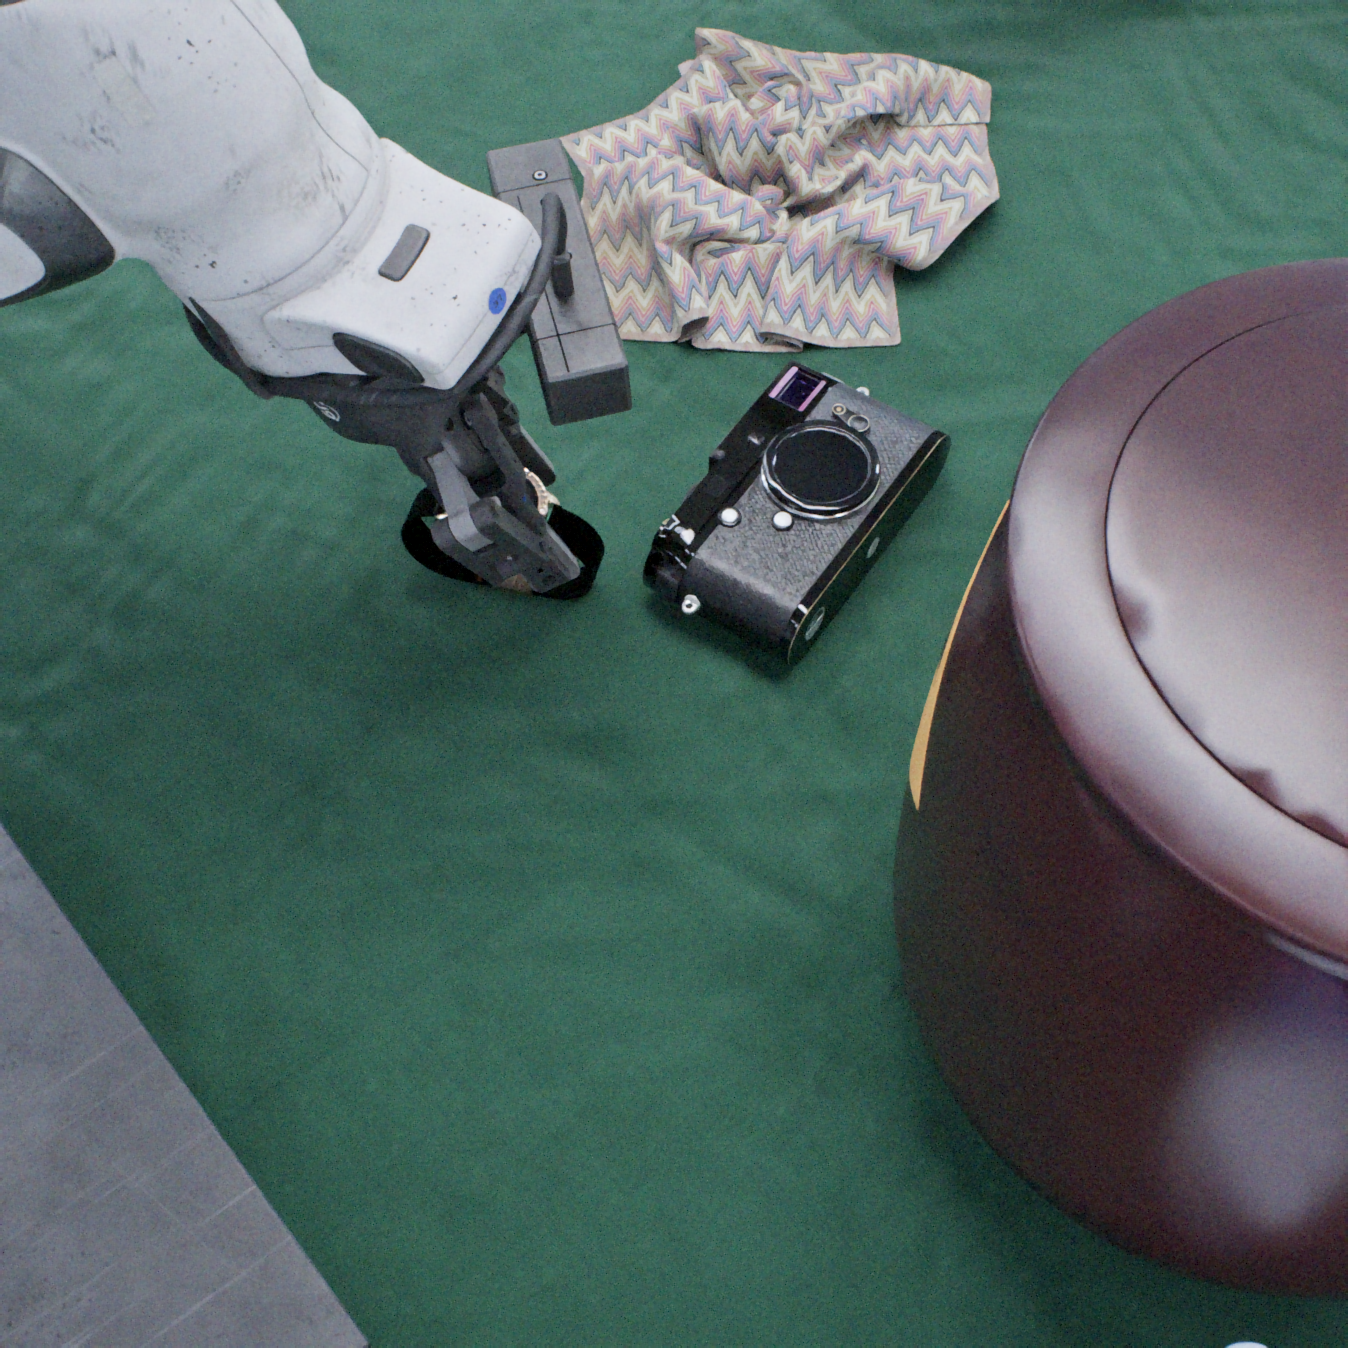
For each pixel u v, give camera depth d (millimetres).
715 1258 680
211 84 562
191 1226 651
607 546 855
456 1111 711
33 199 585
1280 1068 501
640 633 829
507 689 814
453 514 713
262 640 829
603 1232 686
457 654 824
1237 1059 507
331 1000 736
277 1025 731
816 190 948
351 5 1067
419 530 844
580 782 789
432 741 800
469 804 783
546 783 789
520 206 710
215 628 833
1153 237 960
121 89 549
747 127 942
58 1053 686
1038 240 959
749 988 738
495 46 1045
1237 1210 566
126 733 804
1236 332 561
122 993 739
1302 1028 486
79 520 867
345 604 839
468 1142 705
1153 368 554
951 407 898
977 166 981
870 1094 714
